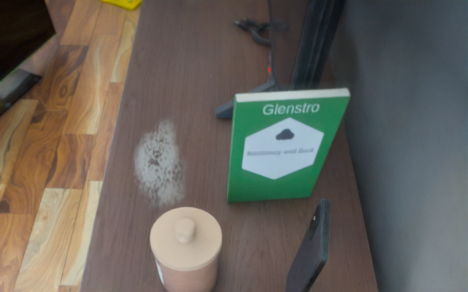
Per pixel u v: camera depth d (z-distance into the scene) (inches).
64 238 47.85
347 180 22.49
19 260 46.29
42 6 61.25
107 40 68.36
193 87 26.56
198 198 21.81
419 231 20.03
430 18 19.67
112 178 22.52
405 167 21.72
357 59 29.74
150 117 25.07
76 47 67.32
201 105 25.66
